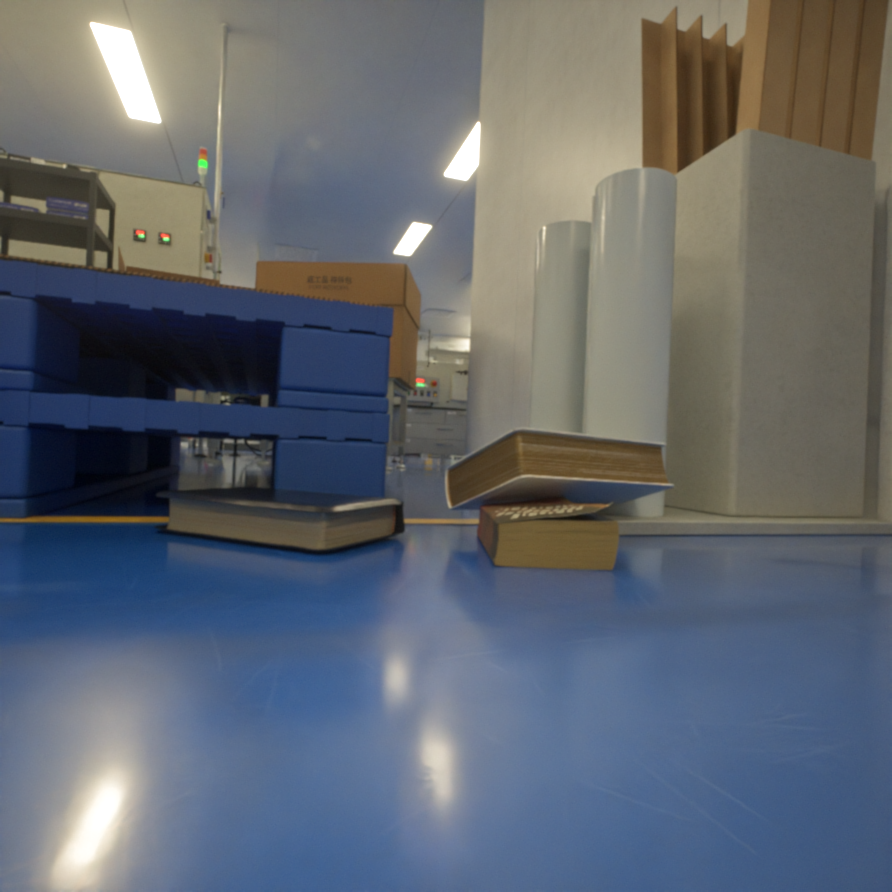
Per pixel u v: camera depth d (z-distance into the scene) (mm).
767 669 280
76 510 764
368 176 5953
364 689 236
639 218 810
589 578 474
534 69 2416
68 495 799
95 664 250
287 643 287
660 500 822
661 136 1183
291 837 145
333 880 131
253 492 645
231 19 3829
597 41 1934
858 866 144
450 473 737
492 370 2723
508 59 2704
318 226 7365
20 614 315
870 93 942
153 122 5115
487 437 2747
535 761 186
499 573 478
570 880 135
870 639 337
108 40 4070
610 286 826
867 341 948
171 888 127
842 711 235
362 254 8356
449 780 174
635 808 164
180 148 5550
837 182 926
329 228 7417
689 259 979
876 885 137
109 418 685
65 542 532
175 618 320
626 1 1778
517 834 150
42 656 257
